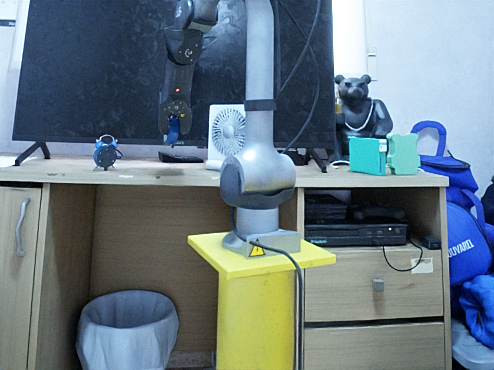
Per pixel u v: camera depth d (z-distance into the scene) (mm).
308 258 552
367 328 969
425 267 1010
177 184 992
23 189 971
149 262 1379
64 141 1178
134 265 1373
